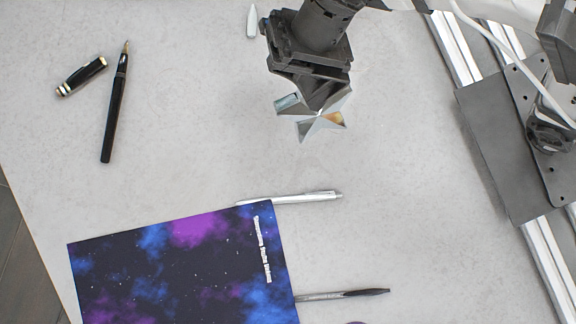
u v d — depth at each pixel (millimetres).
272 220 1333
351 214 1338
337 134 1354
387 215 1338
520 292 1323
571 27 881
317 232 1334
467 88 1327
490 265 1328
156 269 1325
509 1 910
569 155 1303
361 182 1345
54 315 2107
